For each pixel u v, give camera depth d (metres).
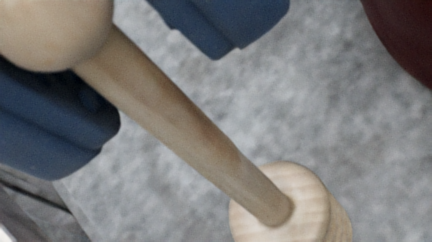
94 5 0.059
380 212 0.150
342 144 0.158
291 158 0.162
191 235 0.164
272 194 0.118
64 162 0.079
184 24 0.070
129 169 0.176
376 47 0.163
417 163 0.151
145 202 0.172
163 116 0.081
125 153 0.179
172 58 0.183
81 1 0.058
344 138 0.159
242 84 0.173
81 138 0.078
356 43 0.166
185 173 0.170
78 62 0.062
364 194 0.153
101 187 0.178
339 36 0.168
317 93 0.165
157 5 0.066
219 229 0.162
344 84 0.163
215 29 0.073
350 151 0.157
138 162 0.176
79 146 0.079
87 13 0.059
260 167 0.136
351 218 0.152
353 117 0.160
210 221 0.164
